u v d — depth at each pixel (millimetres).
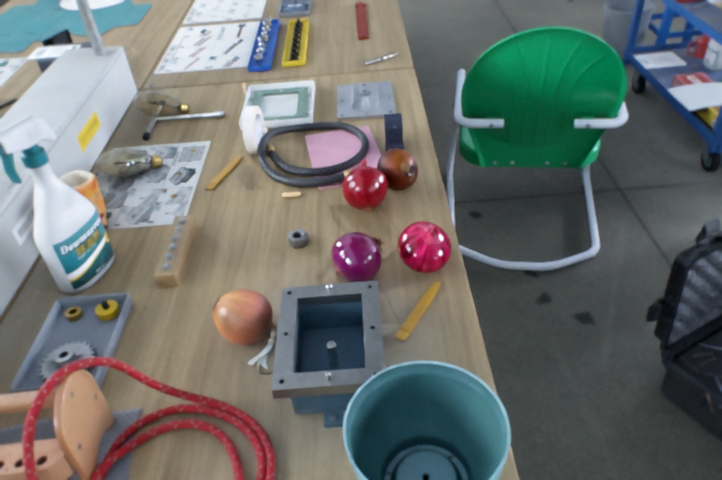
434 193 1097
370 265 876
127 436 733
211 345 847
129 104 1496
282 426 734
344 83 1501
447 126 2944
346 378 696
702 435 1566
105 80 1366
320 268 958
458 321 847
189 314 899
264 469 681
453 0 4401
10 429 763
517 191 2471
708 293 1571
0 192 978
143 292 946
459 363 789
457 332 831
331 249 903
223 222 1076
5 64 1767
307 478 679
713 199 2330
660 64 2887
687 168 2506
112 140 1353
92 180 1041
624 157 2607
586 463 1527
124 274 984
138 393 791
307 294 811
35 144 845
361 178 1017
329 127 1308
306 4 1983
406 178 1070
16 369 841
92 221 943
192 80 1585
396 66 1558
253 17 1945
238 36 1818
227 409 748
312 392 696
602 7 4040
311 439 717
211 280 955
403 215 1052
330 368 788
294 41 1709
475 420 657
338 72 1557
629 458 1530
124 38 1876
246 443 720
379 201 1039
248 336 801
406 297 892
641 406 1644
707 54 2814
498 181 2538
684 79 2603
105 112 1351
